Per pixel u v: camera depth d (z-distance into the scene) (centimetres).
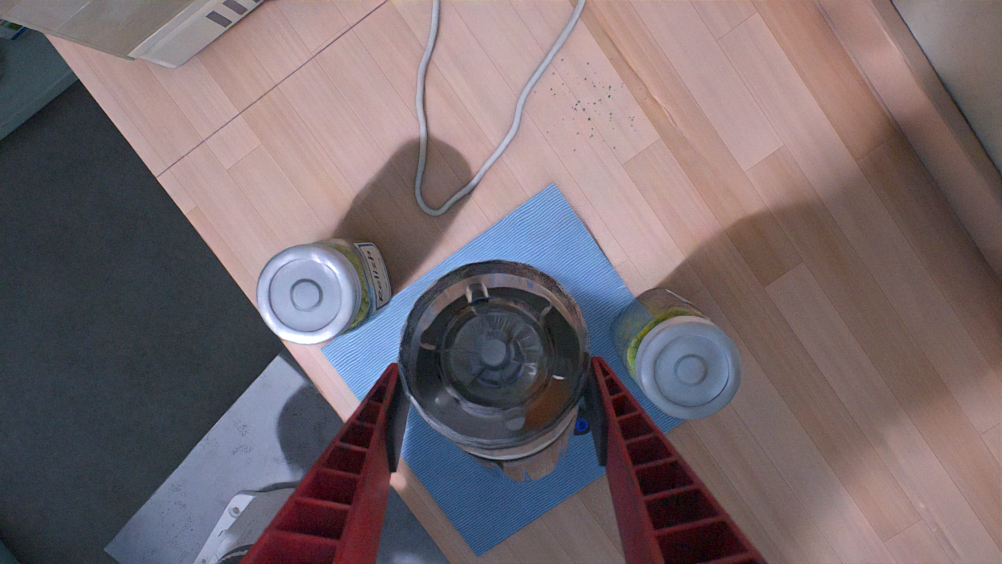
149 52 52.9
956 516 63.0
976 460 62.2
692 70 58.5
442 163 60.1
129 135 60.6
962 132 52.7
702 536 12.7
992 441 62.0
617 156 59.6
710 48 58.2
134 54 51.6
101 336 154.5
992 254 58.2
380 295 54.8
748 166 59.4
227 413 81.1
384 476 16.3
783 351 61.4
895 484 62.8
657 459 15.6
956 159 54.2
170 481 82.5
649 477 14.4
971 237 59.5
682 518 13.8
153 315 153.5
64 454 158.5
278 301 48.9
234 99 59.9
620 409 17.4
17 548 161.9
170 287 152.6
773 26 57.8
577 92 59.0
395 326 61.8
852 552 63.7
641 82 58.7
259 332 153.3
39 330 154.7
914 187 59.2
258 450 81.6
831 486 63.0
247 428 81.3
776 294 60.8
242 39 59.2
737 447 62.7
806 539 63.7
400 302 61.5
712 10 57.8
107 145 148.8
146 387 155.8
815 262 60.3
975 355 61.0
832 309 60.8
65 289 153.3
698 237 60.3
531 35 58.5
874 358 61.3
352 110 59.7
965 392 61.4
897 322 60.8
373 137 60.0
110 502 159.7
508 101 59.2
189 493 82.6
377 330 61.9
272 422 81.1
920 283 60.3
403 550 82.8
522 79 59.0
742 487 63.2
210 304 152.8
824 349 61.3
